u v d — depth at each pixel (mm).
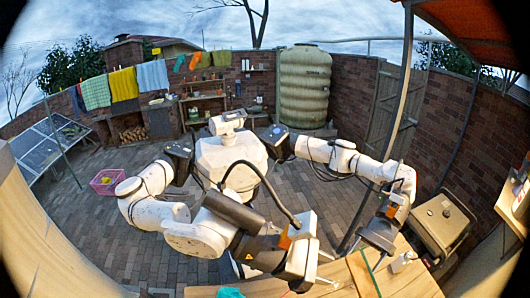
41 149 2040
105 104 1524
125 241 1536
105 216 1794
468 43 500
